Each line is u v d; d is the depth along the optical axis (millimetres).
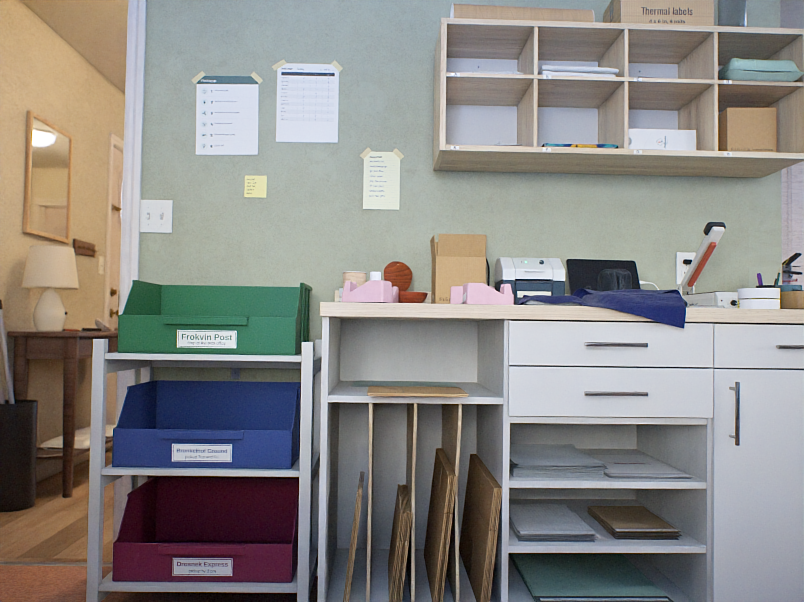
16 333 3487
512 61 2581
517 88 2383
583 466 1998
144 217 2525
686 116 2517
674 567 2184
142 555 2068
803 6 3529
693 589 2048
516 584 2156
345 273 2163
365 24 2577
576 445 2521
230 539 2457
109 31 3964
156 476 2456
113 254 4916
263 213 2544
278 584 2065
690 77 2488
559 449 2257
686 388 1964
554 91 2407
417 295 2332
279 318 2107
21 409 3259
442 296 2310
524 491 2511
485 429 2296
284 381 2526
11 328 3569
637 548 1966
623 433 2528
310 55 2567
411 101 2573
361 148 2562
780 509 1960
